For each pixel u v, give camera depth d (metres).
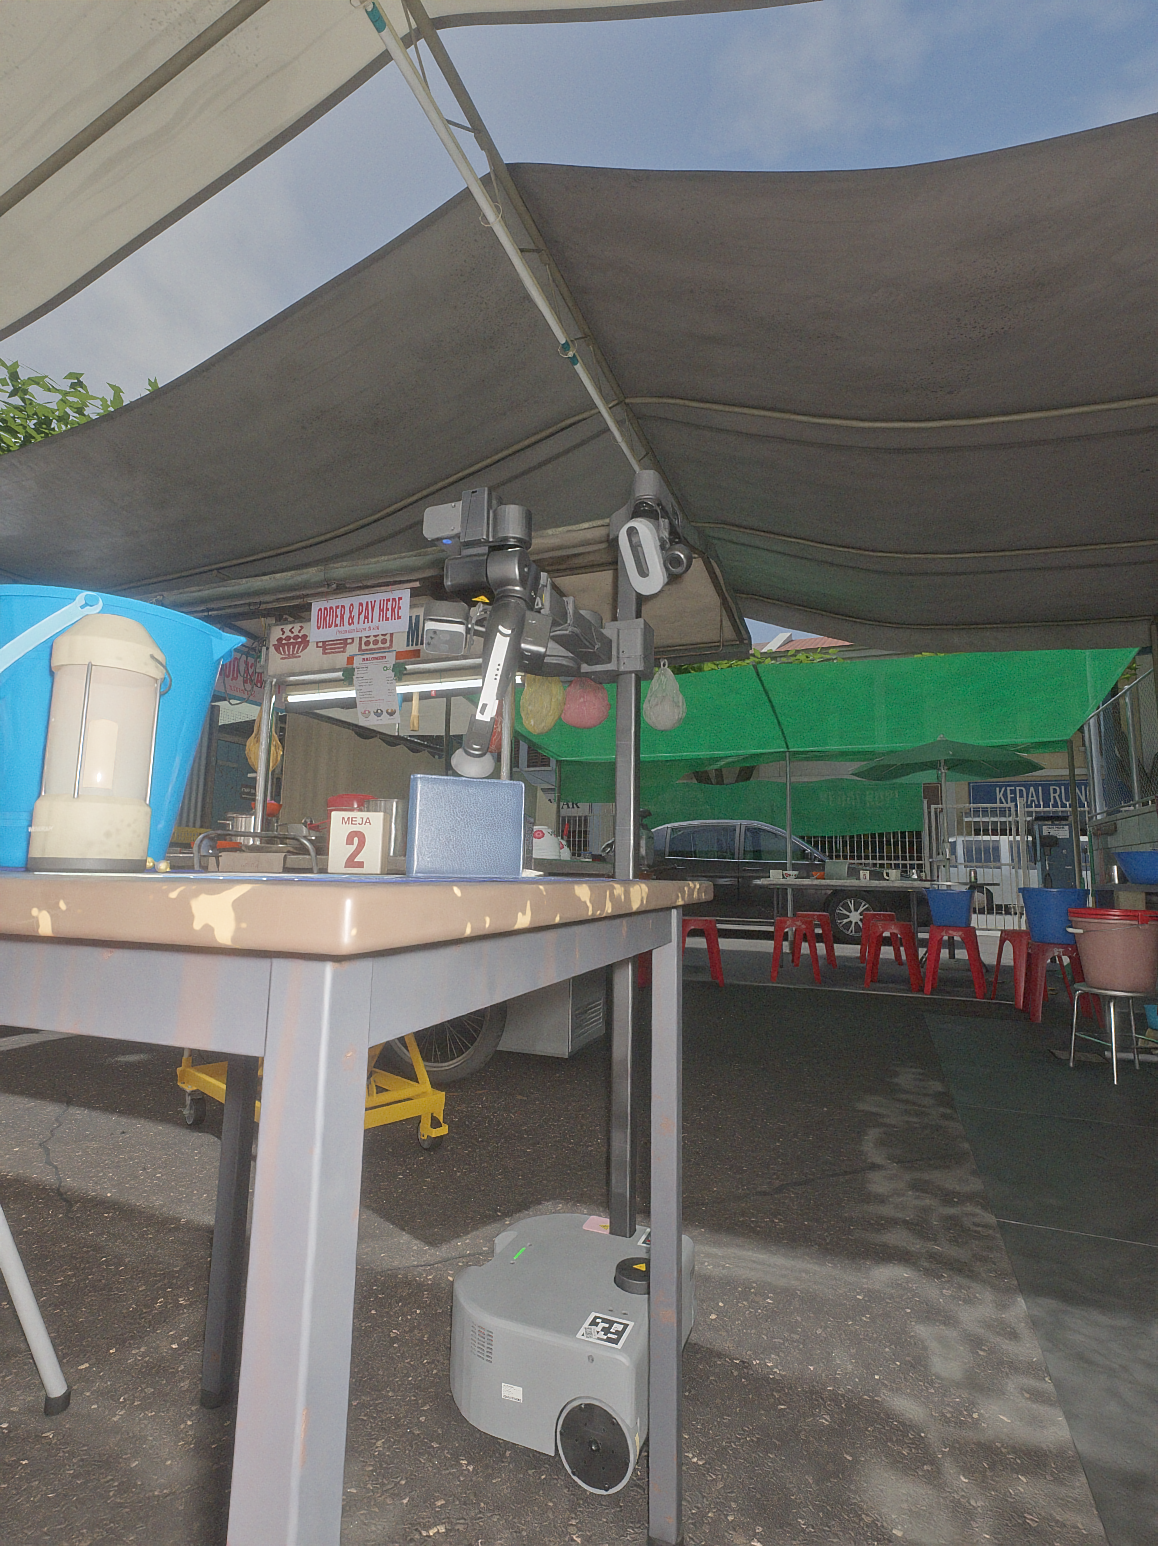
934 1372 1.149
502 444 3.667
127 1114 2.262
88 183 2.185
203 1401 1.045
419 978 0.382
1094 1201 1.773
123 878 0.362
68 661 0.556
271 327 2.721
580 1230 1.235
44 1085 2.545
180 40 1.926
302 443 3.310
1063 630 4.993
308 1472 0.290
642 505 1.239
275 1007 0.315
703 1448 0.987
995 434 3.000
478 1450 0.976
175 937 0.296
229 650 0.845
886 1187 1.829
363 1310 1.279
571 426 3.616
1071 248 2.080
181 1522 0.864
